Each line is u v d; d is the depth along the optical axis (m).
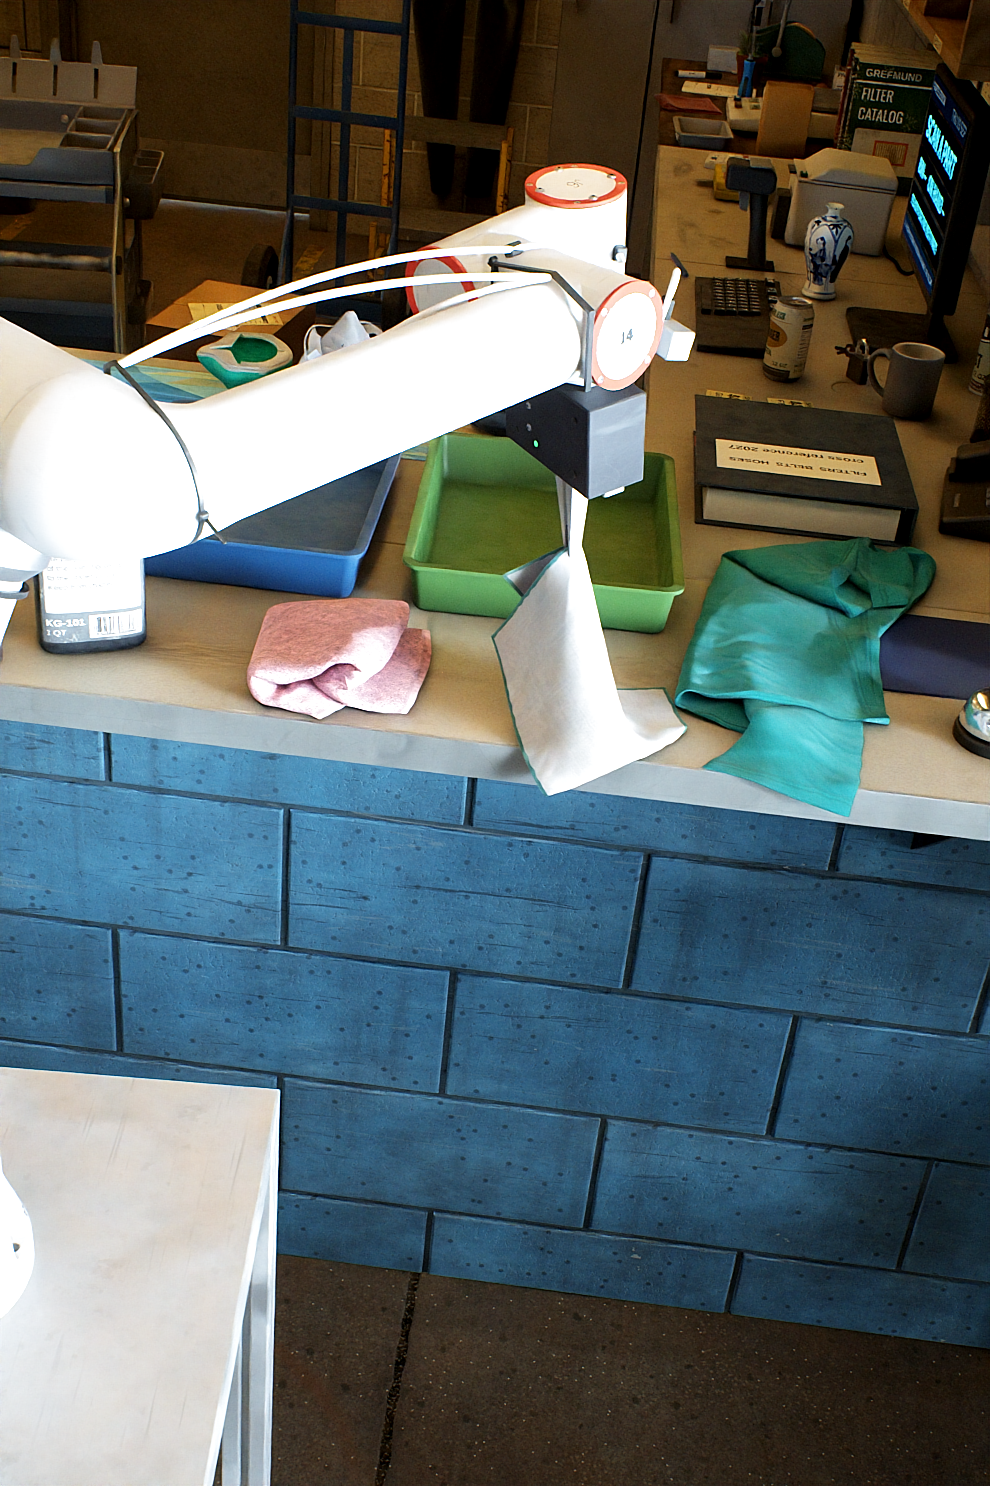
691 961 1.962
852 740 1.648
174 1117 1.319
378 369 1.088
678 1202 2.167
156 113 6.371
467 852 1.910
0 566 1.074
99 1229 1.220
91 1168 1.268
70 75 3.393
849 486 2.053
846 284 3.153
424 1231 2.240
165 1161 1.280
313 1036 2.077
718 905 1.916
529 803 1.867
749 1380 2.182
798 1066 2.028
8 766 1.907
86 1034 2.111
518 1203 2.195
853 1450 2.107
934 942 1.914
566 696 1.561
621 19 5.477
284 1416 2.080
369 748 1.605
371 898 1.957
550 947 1.969
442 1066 2.088
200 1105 1.332
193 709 1.601
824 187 3.267
